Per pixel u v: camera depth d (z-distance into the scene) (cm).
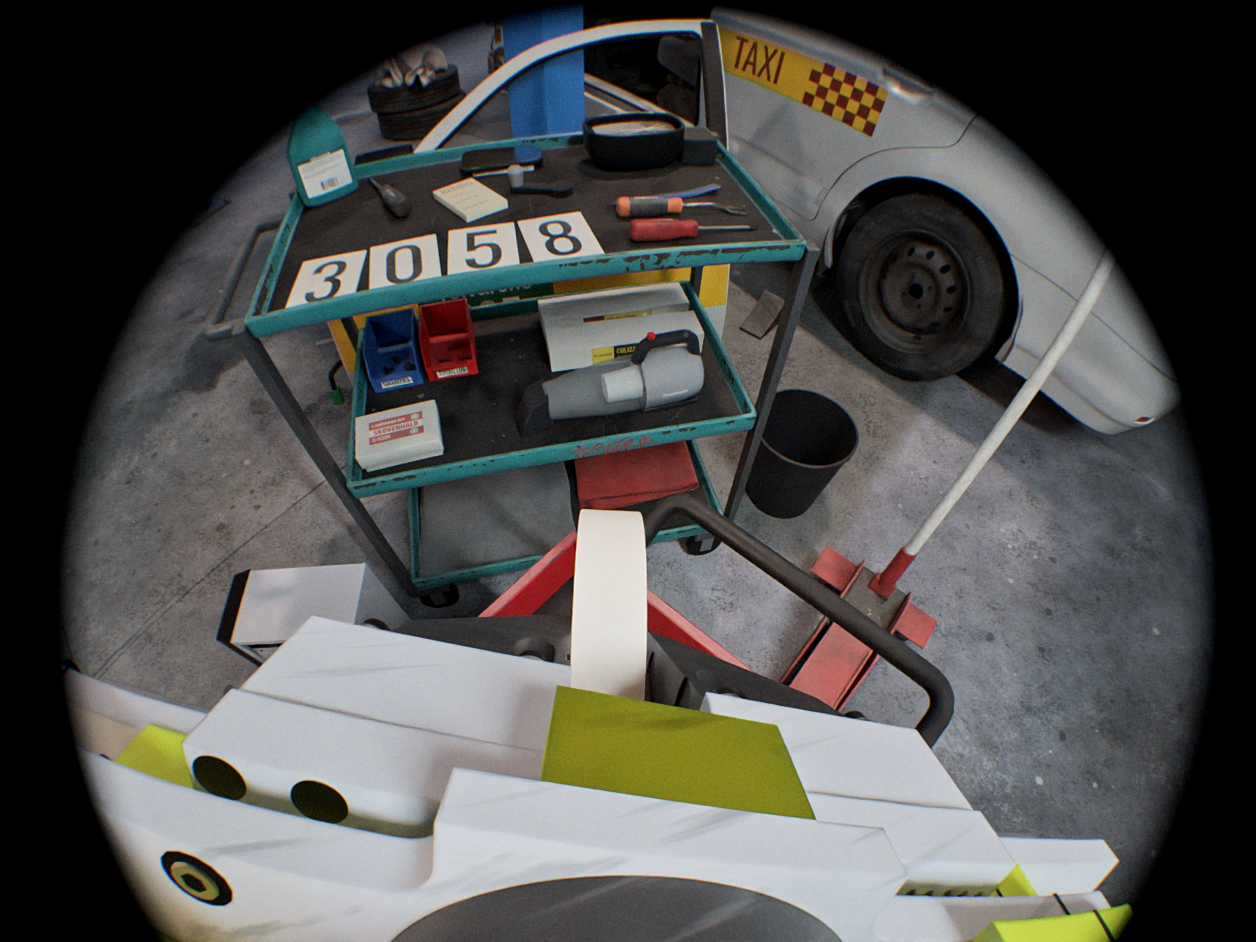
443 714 6.5
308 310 60.0
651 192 78.9
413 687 6.8
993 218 123.0
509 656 8.0
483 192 75.6
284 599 96.1
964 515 157.3
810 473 131.0
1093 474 169.9
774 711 8.5
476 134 287.7
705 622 137.1
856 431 134.5
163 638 128.8
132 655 125.9
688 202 77.6
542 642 10.5
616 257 65.5
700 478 139.6
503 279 64.3
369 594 101.6
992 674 132.7
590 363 107.7
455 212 74.0
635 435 95.8
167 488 153.0
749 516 153.7
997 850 6.6
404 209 72.2
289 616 94.5
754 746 5.8
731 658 45.8
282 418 167.6
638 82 227.1
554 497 135.0
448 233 71.5
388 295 61.7
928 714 42.6
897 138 128.0
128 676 123.0
